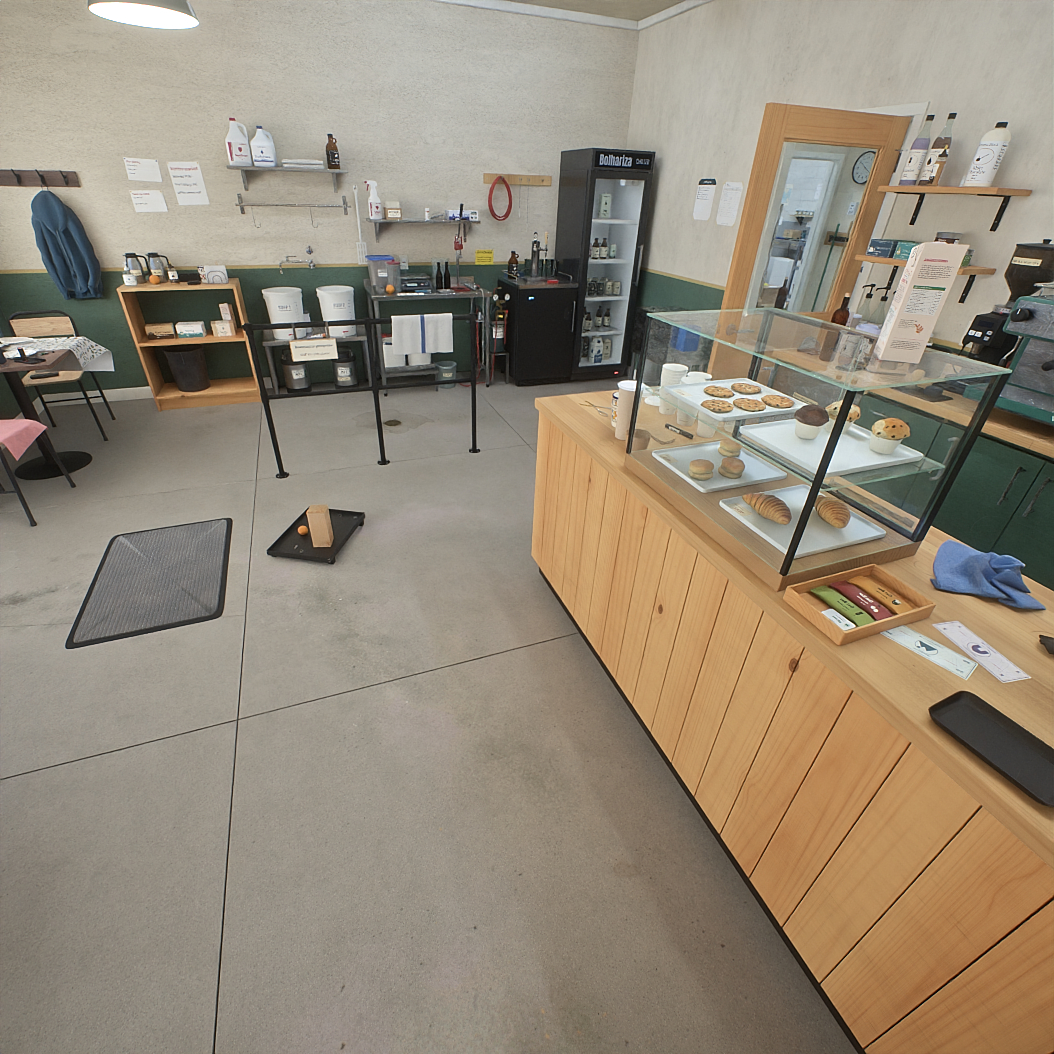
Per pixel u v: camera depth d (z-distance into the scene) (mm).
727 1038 1212
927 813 907
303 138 4114
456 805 1659
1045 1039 786
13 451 2824
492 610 2431
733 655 1321
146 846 1528
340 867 1498
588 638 2145
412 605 2445
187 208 4083
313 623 2326
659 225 4719
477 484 3455
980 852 834
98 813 1603
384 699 1994
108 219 3952
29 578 2527
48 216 3722
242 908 1405
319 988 1269
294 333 3063
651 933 1384
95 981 1265
